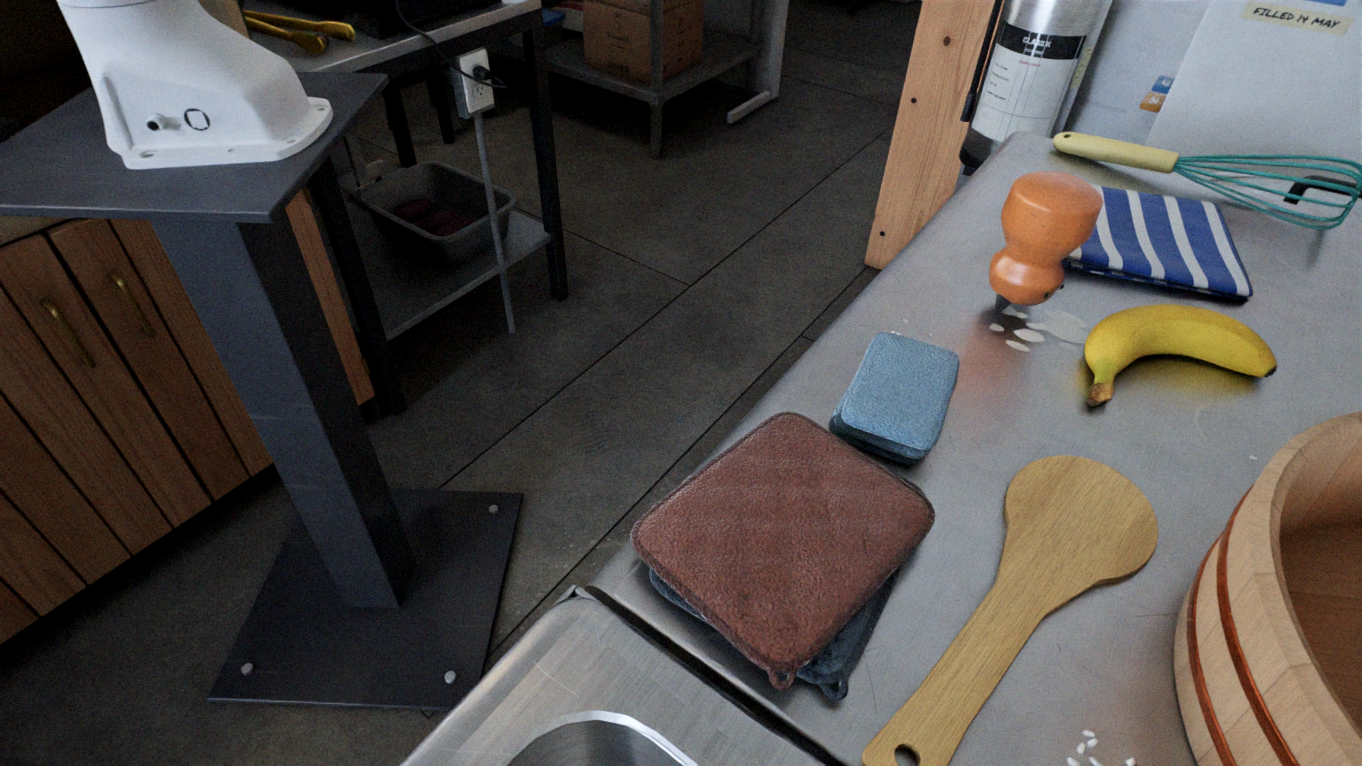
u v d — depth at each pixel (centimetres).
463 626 134.5
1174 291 64.3
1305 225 71.7
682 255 227.5
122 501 128.8
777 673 36.6
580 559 146.8
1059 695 37.9
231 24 114.2
